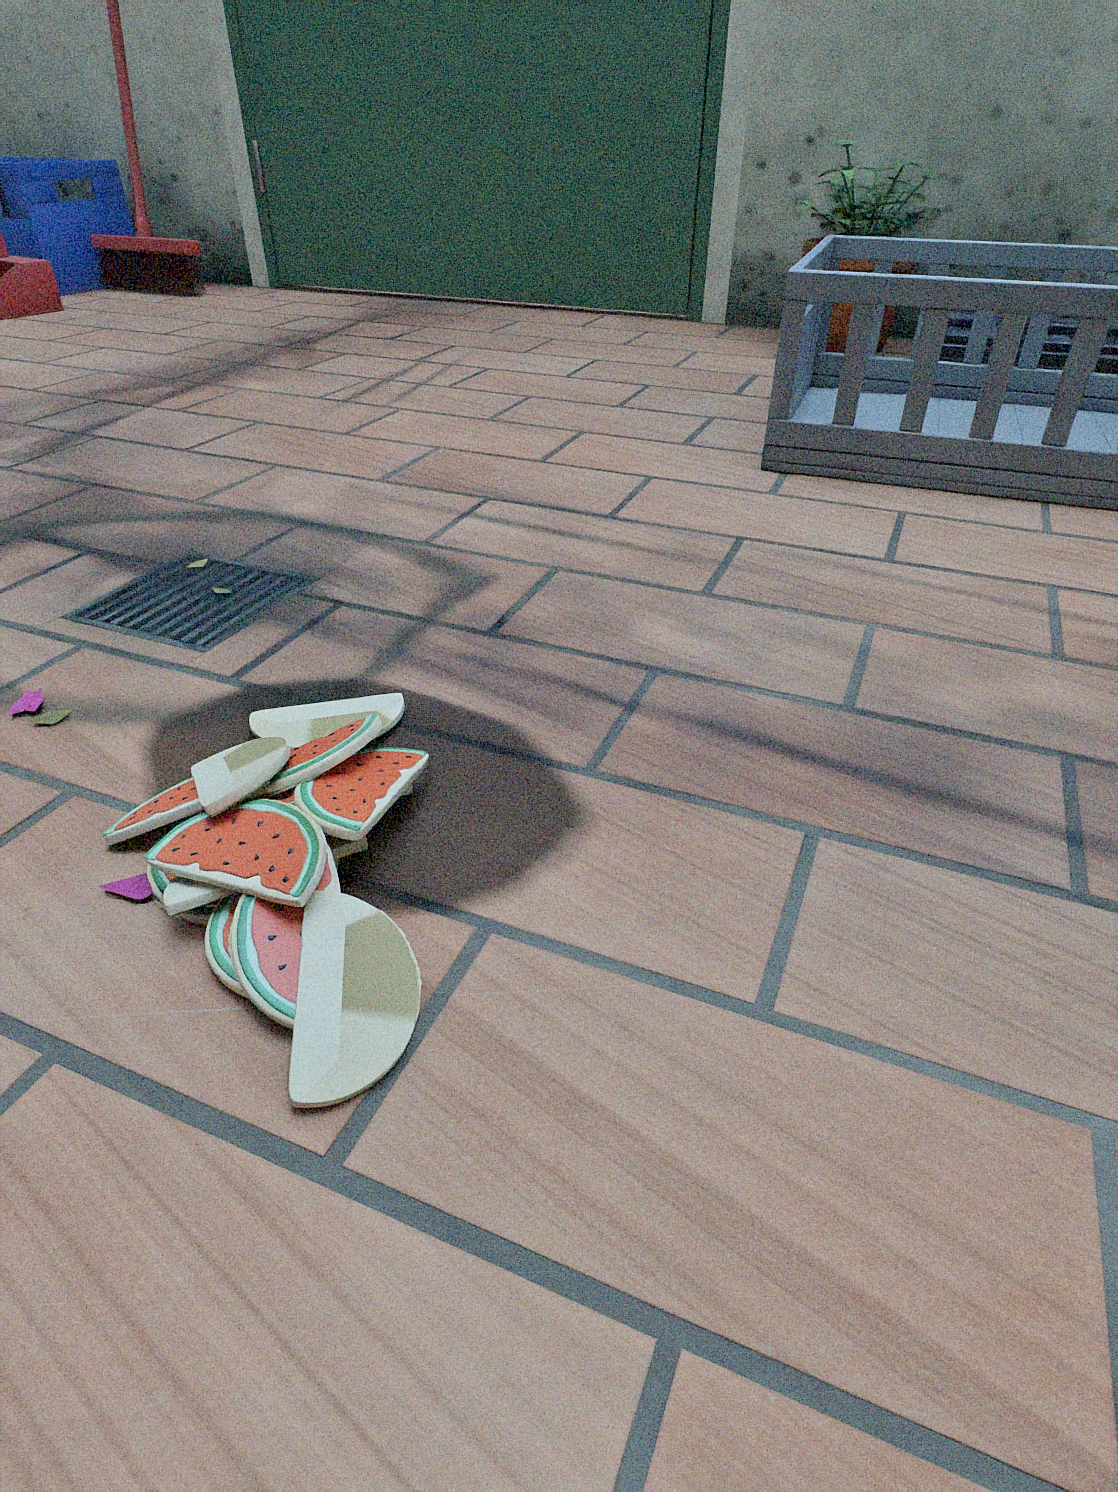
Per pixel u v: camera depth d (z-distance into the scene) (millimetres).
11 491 958
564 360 1516
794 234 1678
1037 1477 264
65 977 414
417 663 658
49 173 1939
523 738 579
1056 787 540
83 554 822
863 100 1531
